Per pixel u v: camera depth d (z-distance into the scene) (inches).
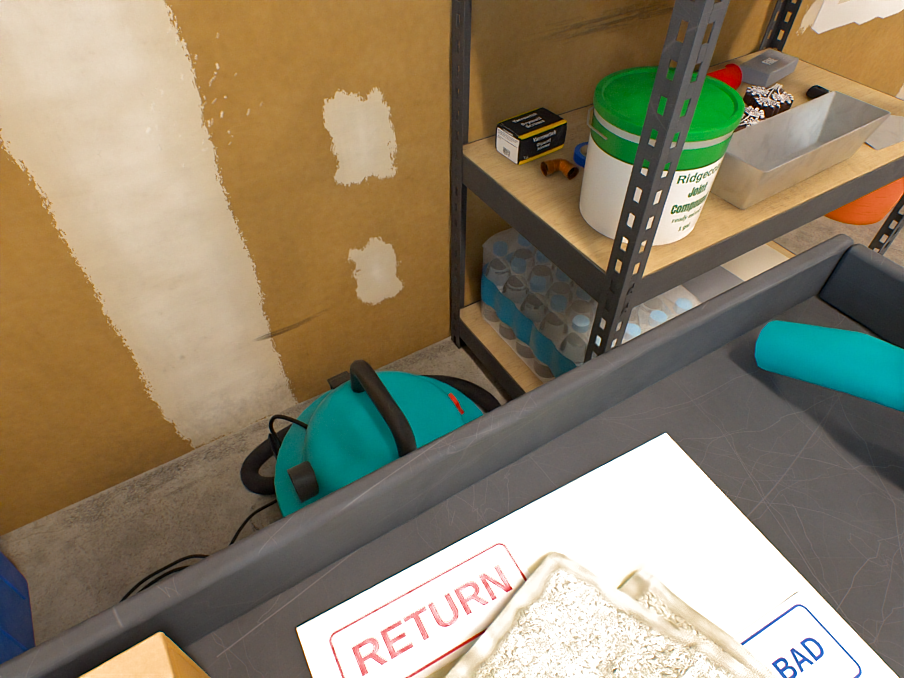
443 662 10.04
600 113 32.28
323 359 51.21
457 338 57.00
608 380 12.61
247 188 37.56
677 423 13.52
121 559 43.58
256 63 33.20
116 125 31.49
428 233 48.38
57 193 32.06
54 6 27.22
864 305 15.33
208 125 33.92
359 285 47.95
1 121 28.85
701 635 10.00
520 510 11.95
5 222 31.66
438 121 42.03
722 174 37.84
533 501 12.19
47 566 43.25
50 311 35.92
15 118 29.06
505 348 52.53
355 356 53.19
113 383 41.48
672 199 33.17
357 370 30.65
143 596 9.16
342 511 10.19
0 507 43.13
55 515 45.91
